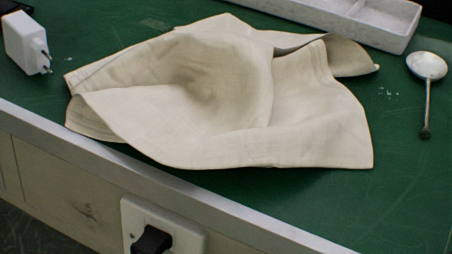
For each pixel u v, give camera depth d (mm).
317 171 497
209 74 554
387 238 440
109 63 537
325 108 549
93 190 533
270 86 515
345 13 737
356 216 457
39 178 572
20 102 545
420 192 484
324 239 435
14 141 558
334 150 495
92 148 498
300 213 456
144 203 501
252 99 516
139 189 490
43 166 555
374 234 442
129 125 498
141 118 508
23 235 1358
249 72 522
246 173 489
